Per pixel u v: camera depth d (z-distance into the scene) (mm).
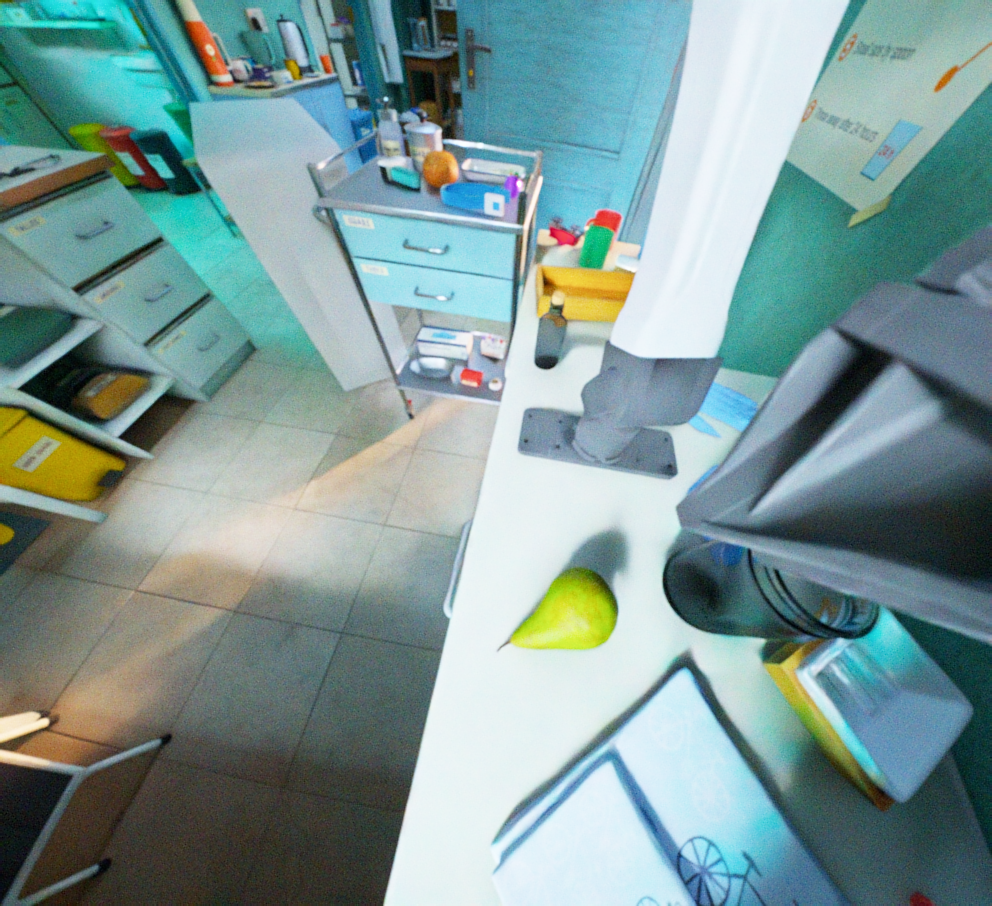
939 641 234
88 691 802
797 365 70
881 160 334
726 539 88
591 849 168
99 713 780
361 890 662
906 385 50
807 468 67
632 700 219
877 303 55
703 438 358
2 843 521
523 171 743
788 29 104
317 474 1207
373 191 659
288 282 946
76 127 2176
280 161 736
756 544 76
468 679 218
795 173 467
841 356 66
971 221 250
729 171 131
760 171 131
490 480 306
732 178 132
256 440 1269
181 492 1124
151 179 2444
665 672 229
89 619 890
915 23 307
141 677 830
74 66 2040
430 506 1172
